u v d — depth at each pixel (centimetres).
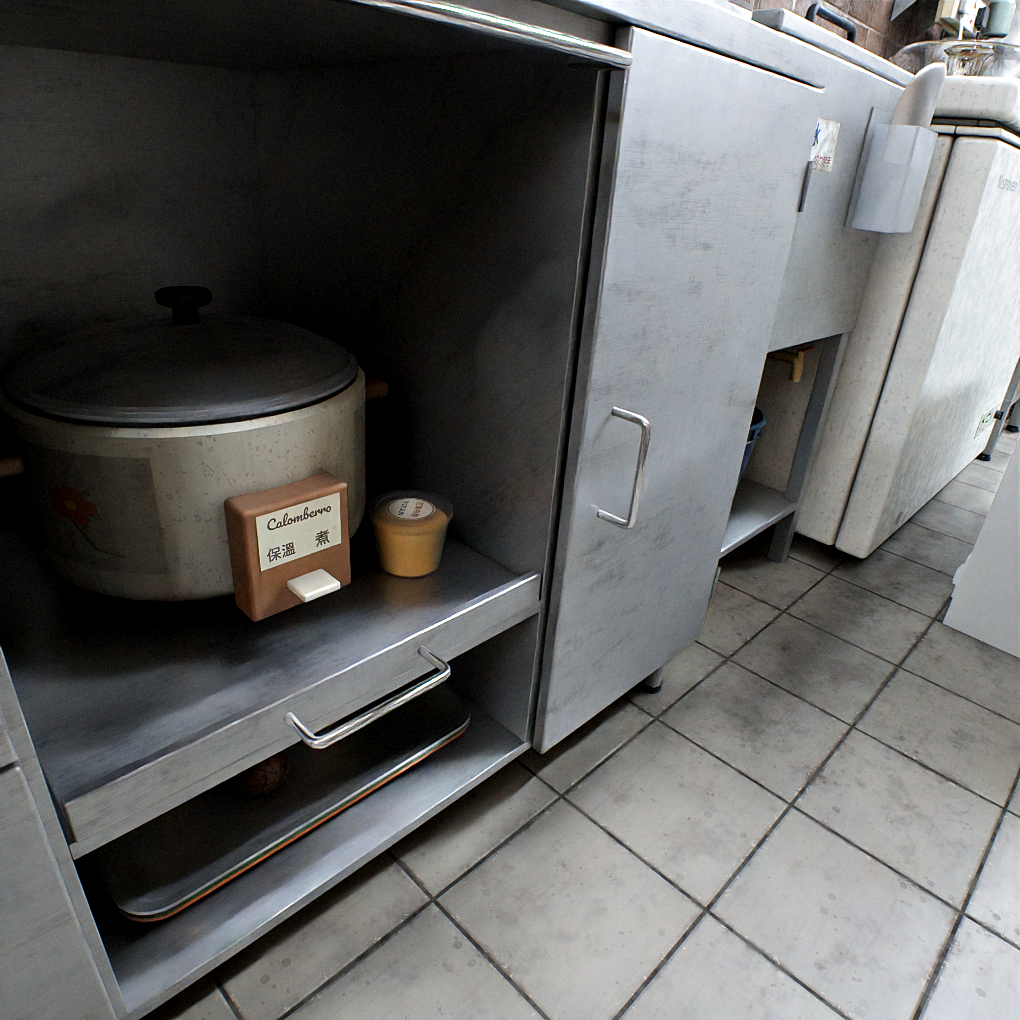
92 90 68.2
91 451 47.5
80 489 49.0
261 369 52.9
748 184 63.5
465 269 62.4
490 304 61.4
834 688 104.4
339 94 68.2
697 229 60.2
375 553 69.6
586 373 57.0
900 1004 62.9
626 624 78.4
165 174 76.0
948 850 79.0
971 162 103.2
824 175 90.4
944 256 109.4
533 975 64.0
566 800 82.7
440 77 58.2
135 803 42.3
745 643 113.3
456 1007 60.9
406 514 64.6
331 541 55.5
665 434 69.1
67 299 73.6
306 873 59.6
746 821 81.5
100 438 46.9
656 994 63.0
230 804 64.0
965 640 117.9
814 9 82.9
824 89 82.5
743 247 66.9
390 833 63.9
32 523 54.5
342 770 68.7
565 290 55.1
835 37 80.5
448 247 63.2
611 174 50.4
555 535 64.9
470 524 71.8
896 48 196.1
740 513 125.9
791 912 71.2
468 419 67.6
